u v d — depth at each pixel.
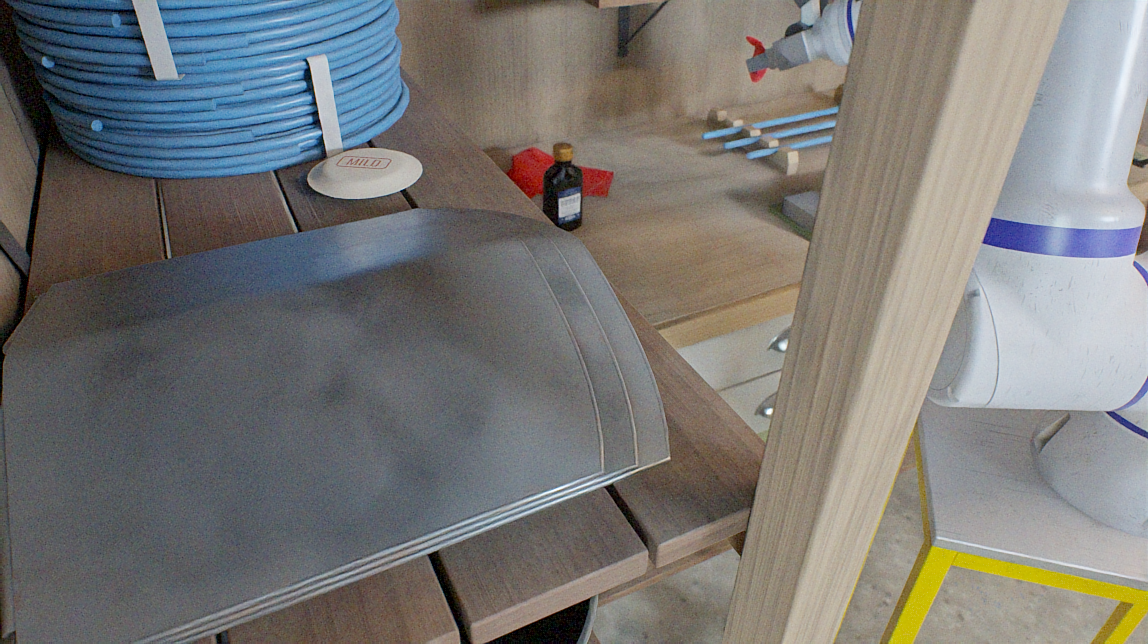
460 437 0.416
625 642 1.636
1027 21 0.234
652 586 1.748
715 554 1.569
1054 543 0.812
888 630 0.946
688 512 0.409
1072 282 0.684
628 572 0.391
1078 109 0.658
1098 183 0.674
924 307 0.295
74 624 0.332
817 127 1.516
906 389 0.323
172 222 0.656
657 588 1.743
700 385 0.492
